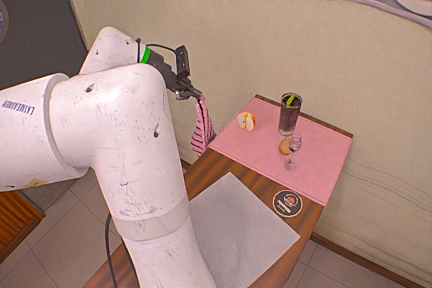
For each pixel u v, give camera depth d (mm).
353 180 1140
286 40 897
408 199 994
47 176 240
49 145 217
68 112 226
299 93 1021
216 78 1253
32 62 1381
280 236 711
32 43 1328
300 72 953
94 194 2022
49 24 1372
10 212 1545
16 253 1628
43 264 1592
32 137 212
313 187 814
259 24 916
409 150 855
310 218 744
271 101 1106
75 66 1682
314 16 772
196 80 1352
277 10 835
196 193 819
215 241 709
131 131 241
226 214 766
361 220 1284
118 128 236
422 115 742
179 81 751
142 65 260
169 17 1153
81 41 1641
